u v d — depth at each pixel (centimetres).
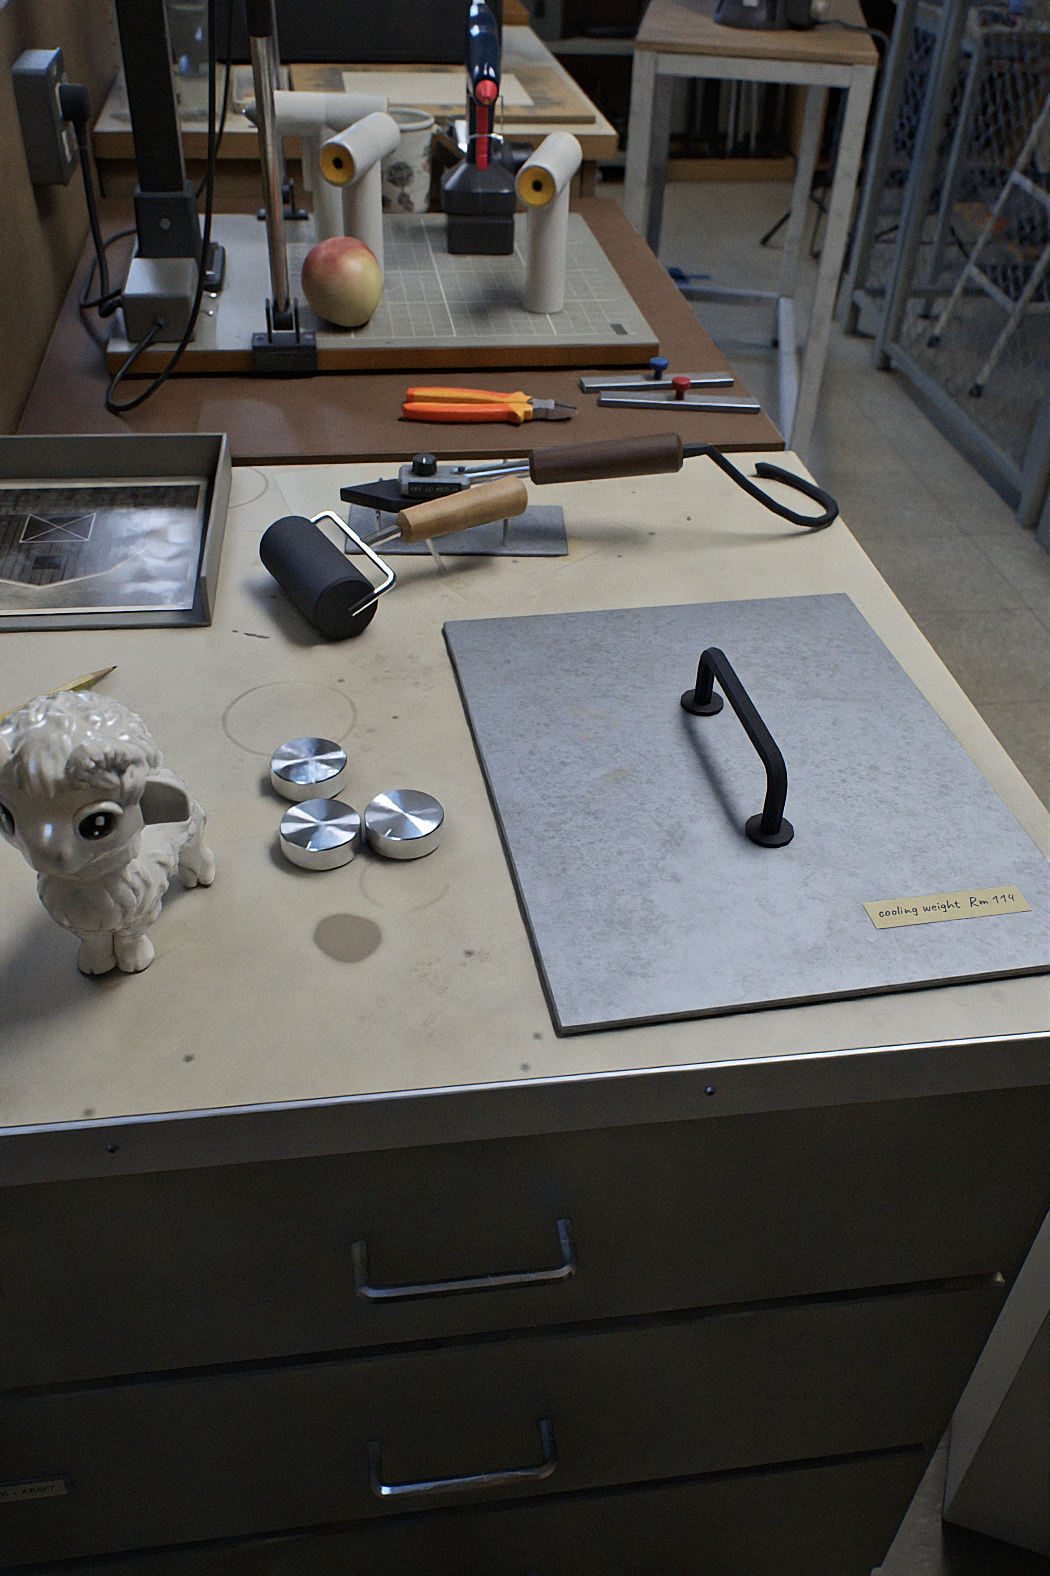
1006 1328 116.3
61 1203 65.5
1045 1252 108.3
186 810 60.3
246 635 92.2
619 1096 64.0
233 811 77.3
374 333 131.1
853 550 105.2
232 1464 83.9
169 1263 69.8
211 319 132.4
